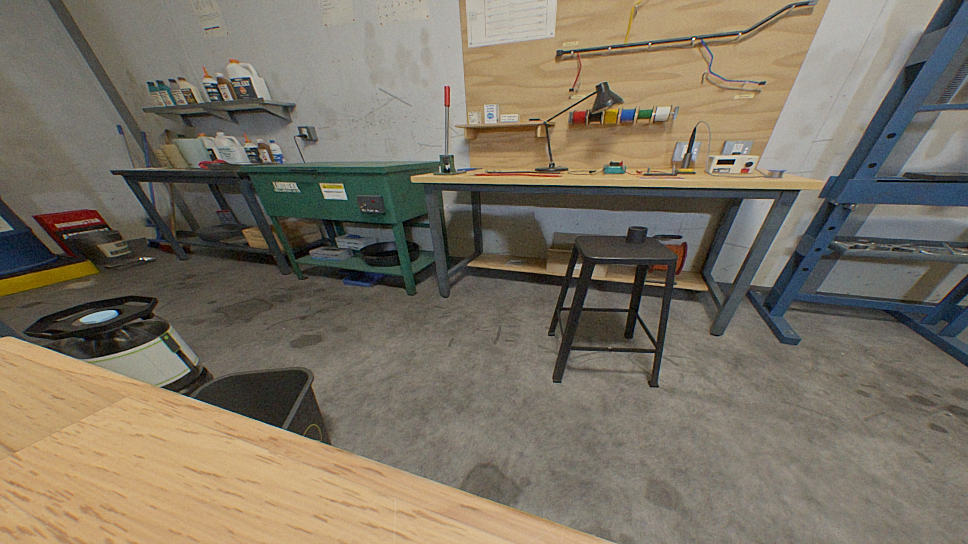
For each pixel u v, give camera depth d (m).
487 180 1.390
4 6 2.290
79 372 0.174
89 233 2.682
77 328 0.950
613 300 1.878
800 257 1.506
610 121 1.548
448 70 1.750
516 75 1.646
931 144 1.325
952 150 1.316
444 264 1.827
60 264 2.310
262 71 2.109
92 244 2.548
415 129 1.997
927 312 1.467
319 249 2.236
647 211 1.830
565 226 2.040
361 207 1.609
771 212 1.171
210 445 0.129
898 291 1.656
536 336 1.541
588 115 1.549
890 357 1.342
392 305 1.873
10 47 2.342
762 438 0.990
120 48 2.372
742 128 1.477
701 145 1.562
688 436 1.002
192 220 3.296
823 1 1.196
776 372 1.269
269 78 2.121
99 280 2.334
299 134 2.293
